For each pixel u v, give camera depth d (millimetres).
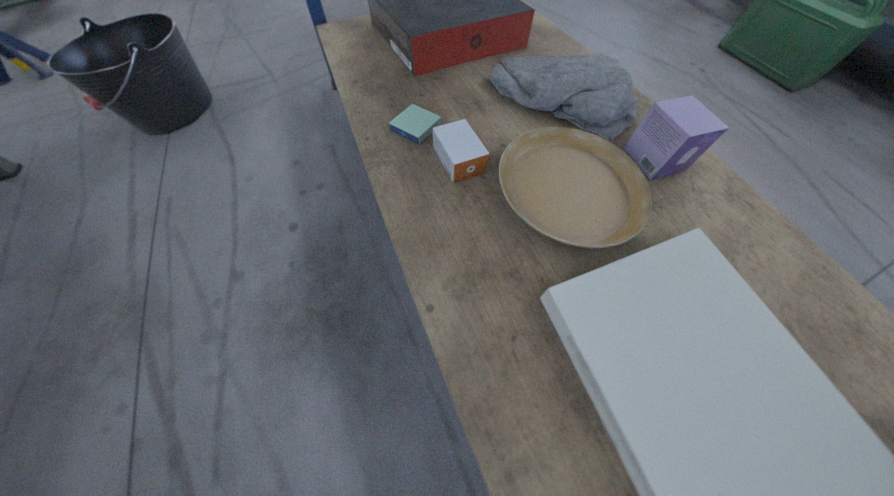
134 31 801
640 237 415
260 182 731
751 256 398
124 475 422
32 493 406
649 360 298
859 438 256
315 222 667
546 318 358
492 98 577
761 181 732
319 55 1043
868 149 803
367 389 494
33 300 569
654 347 305
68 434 448
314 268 609
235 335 538
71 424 456
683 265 354
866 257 614
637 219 410
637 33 1141
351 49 683
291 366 511
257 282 593
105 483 416
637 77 971
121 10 1340
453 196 452
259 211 684
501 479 276
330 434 459
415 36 546
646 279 345
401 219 431
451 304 368
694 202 448
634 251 403
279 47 1084
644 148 465
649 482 246
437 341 345
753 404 274
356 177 734
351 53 673
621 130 513
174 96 771
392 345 532
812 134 834
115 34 783
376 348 529
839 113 892
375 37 712
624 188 453
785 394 277
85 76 626
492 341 345
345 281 595
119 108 725
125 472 424
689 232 378
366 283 593
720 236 415
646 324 317
